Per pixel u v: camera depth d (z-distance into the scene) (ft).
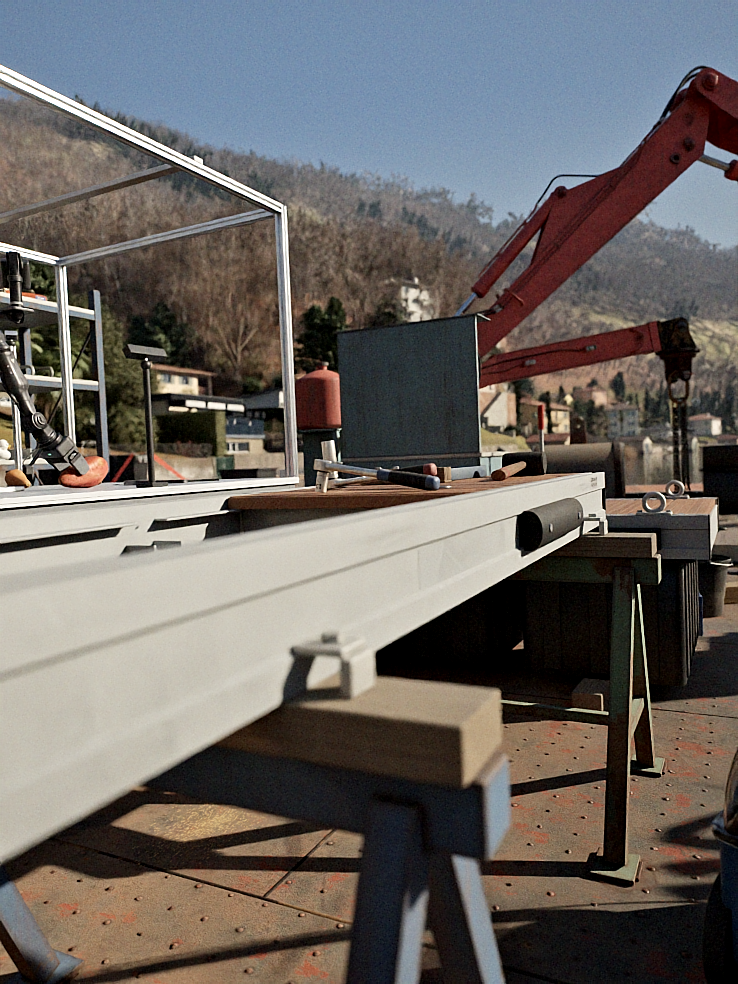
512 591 9.143
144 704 1.501
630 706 4.936
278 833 5.285
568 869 4.679
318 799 1.928
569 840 5.028
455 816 1.754
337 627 2.212
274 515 4.594
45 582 1.288
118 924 4.308
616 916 4.188
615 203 19.104
